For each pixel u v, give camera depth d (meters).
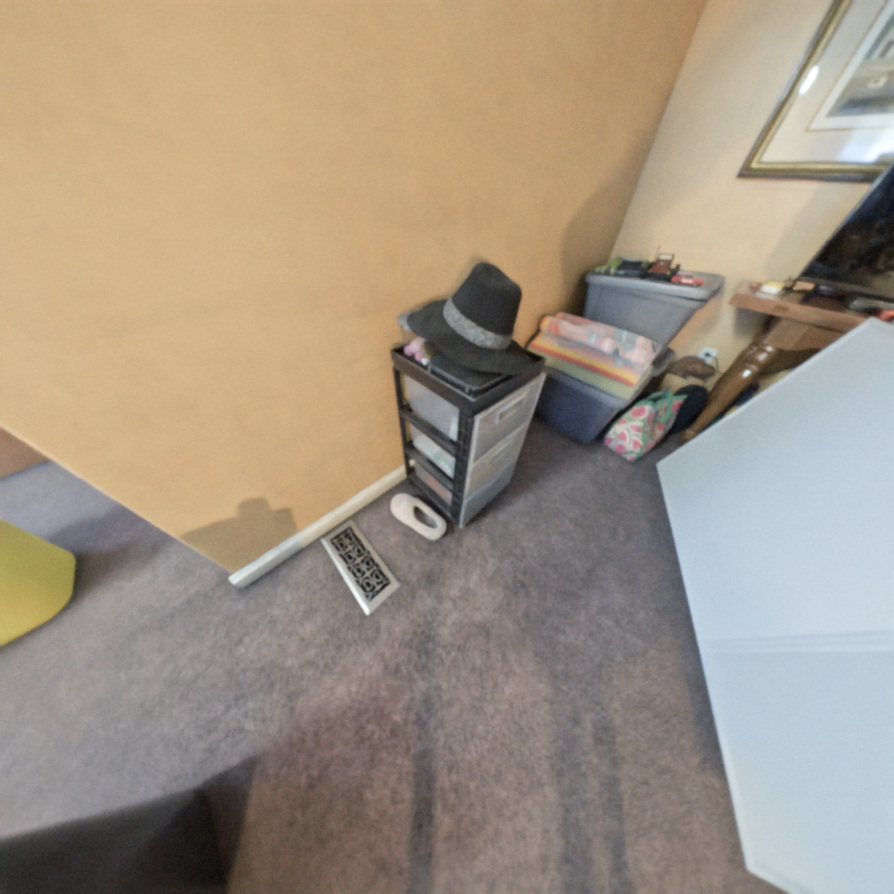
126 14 0.269
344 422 0.815
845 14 0.782
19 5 0.231
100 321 0.374
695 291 1.085
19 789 0.526
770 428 0.799
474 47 0.520
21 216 0.289
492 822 0.531
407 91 0.485
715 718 0.600
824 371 0.723
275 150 0.409
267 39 0.344
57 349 0.358
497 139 0.668
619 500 1.157
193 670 0.692
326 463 0.850
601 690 0.693
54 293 0.333
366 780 0.568
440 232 0.701
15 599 0.676
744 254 1.200
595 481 1.232
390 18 0.415
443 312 0.645
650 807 0.547
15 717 0.604
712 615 0.714
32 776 0.541
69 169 0.295
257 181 0.414
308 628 0.779
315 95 0.406
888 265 0.811
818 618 0.524
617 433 1.340
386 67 0.446
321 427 0.764
